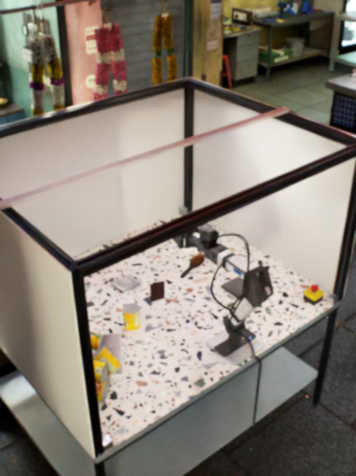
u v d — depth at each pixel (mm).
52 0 4095
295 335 2657
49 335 1920
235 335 2464
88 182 2973
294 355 3220
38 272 1789
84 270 1641
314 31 9193
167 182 3343
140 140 3082
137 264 3051
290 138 2711
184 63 3262
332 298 2746
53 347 1932
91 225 3106
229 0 7945
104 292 2849
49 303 1808
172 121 3173
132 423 2167
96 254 1671
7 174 2649
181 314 2707
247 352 2472
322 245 2787
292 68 8752
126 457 2652
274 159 2840
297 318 2679
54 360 1973
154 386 2326
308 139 2627
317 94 7714
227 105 2966
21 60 4814
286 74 8483
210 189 3317
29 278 1877
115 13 4310
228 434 2763
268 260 3080
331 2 8756
